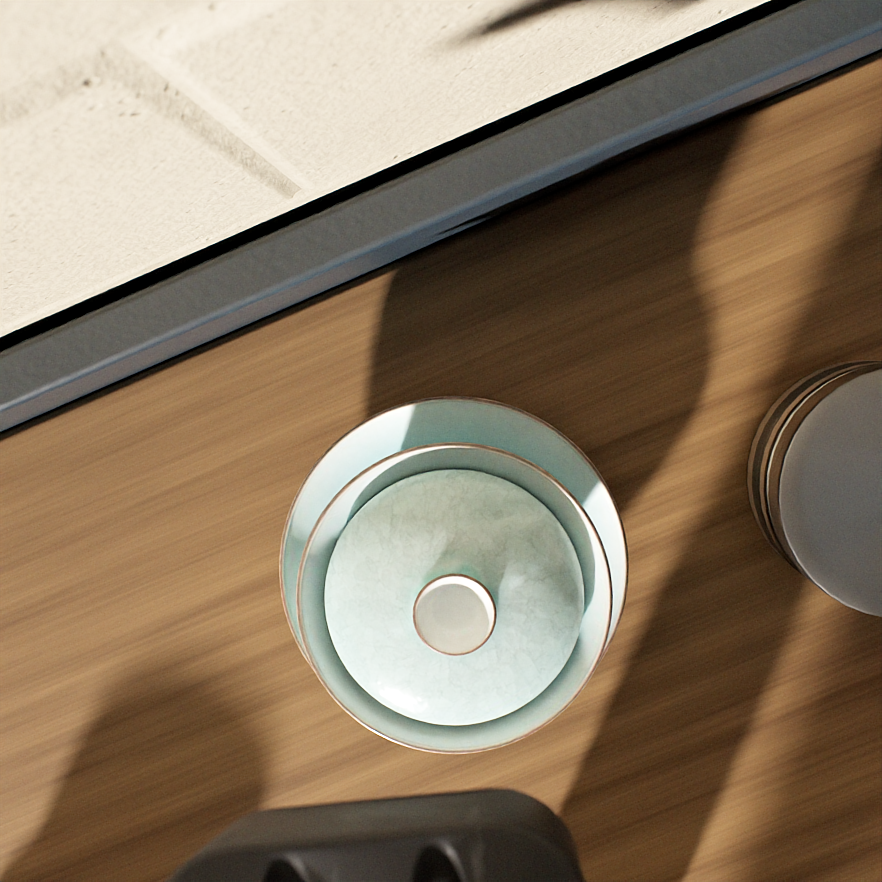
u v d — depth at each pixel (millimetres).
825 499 432
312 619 422
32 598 490
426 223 379
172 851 497
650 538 486
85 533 487
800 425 431
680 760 493
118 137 201
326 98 239
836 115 472
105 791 495
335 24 189
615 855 496
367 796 495
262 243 379
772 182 475
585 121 375
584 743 492
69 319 415
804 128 473
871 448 431
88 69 164
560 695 423
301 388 482
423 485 413
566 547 415
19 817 497
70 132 186
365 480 417
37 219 236
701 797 494
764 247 477
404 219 378
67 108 173
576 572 416
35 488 486
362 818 147
